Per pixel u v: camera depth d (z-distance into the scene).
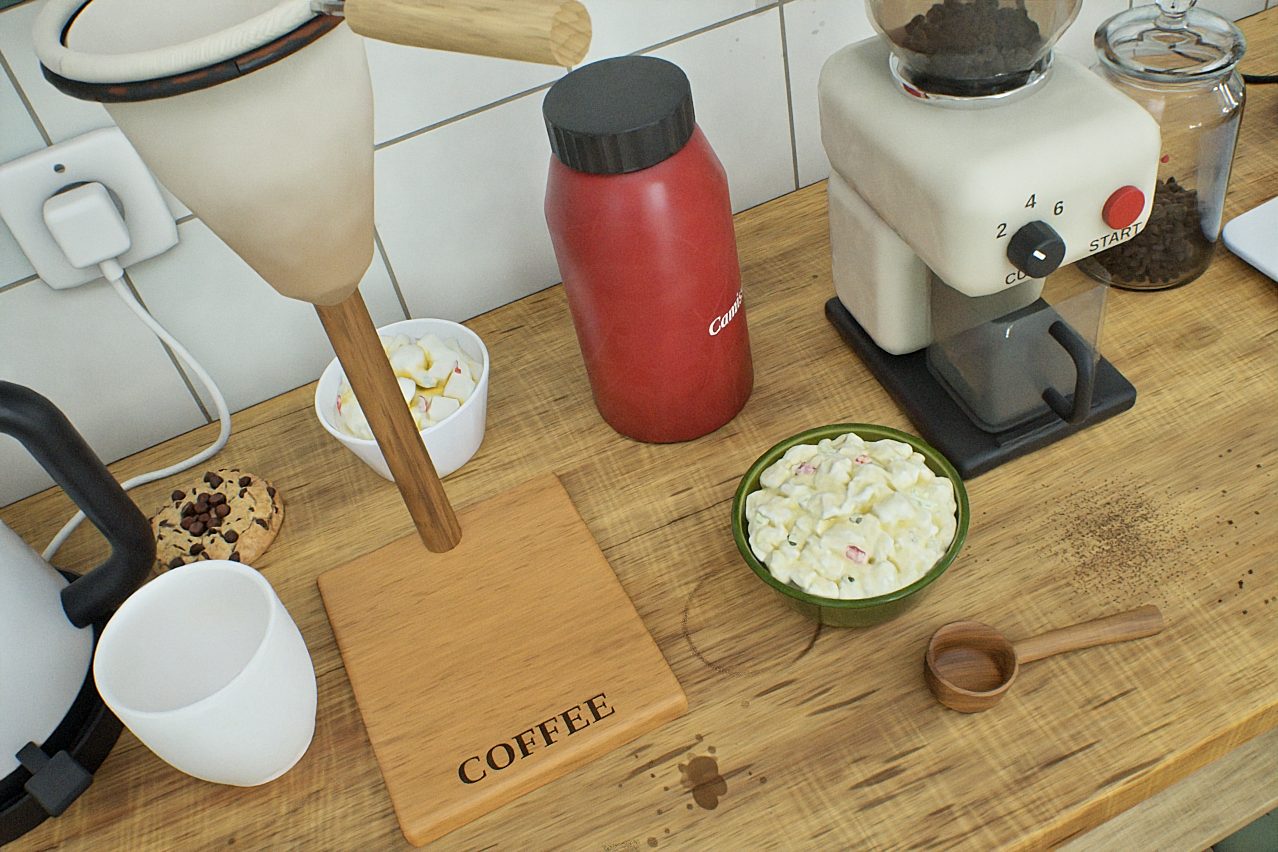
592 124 0.585
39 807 0.588
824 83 0.629
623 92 0.603
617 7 0.731
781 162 0.858
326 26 0.338
